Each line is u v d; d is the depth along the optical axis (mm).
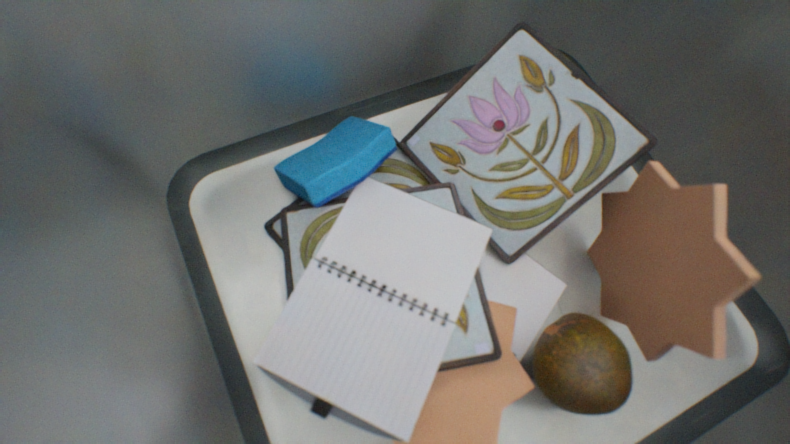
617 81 442
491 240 374
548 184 356
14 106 202
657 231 317
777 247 362
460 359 313
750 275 246
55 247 185
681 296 294
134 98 297
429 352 309
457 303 329
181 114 334
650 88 412
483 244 350
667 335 307
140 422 192
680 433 342
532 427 346
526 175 363
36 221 180
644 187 331
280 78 349
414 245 349
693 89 376
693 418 351
